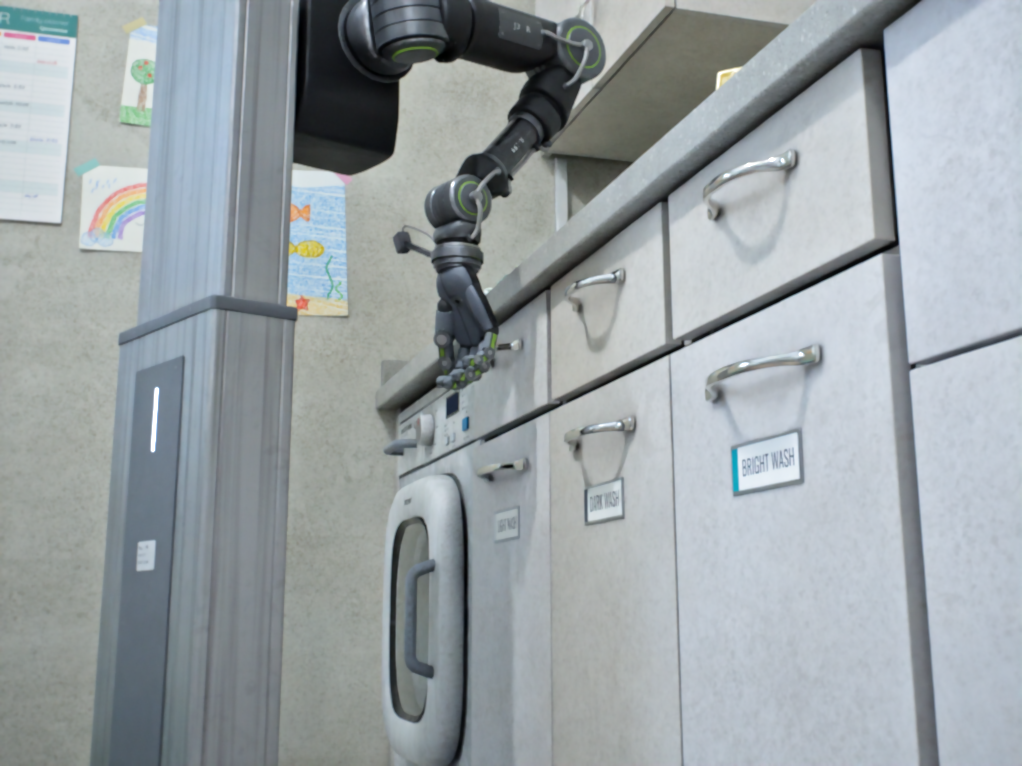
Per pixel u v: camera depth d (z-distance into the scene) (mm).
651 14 2133
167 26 1655
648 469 1220
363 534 2454
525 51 1691
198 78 1553
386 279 2585
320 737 2344
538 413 1616
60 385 2335
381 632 2423
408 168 2655
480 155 1626
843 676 868
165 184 1582
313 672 2366
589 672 1337
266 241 1469
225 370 1391
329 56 1619
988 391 740
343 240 2572
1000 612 717
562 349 1493
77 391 2342
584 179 2784
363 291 2563
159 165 1605
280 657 1371
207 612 1327
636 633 1222
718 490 1072
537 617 1517
